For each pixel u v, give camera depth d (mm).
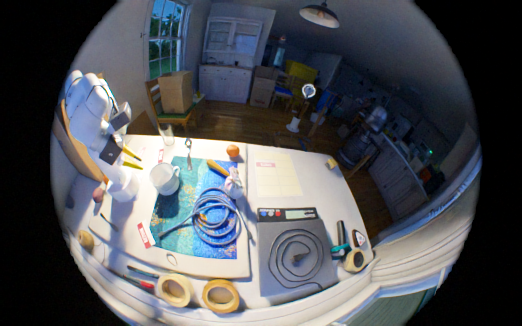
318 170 684
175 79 879
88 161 158
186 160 497
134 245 195
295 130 2423
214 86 2363
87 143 70
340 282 265
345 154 1984
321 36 2261
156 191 359
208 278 238
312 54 5373
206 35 1529
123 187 247
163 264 207
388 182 1634
